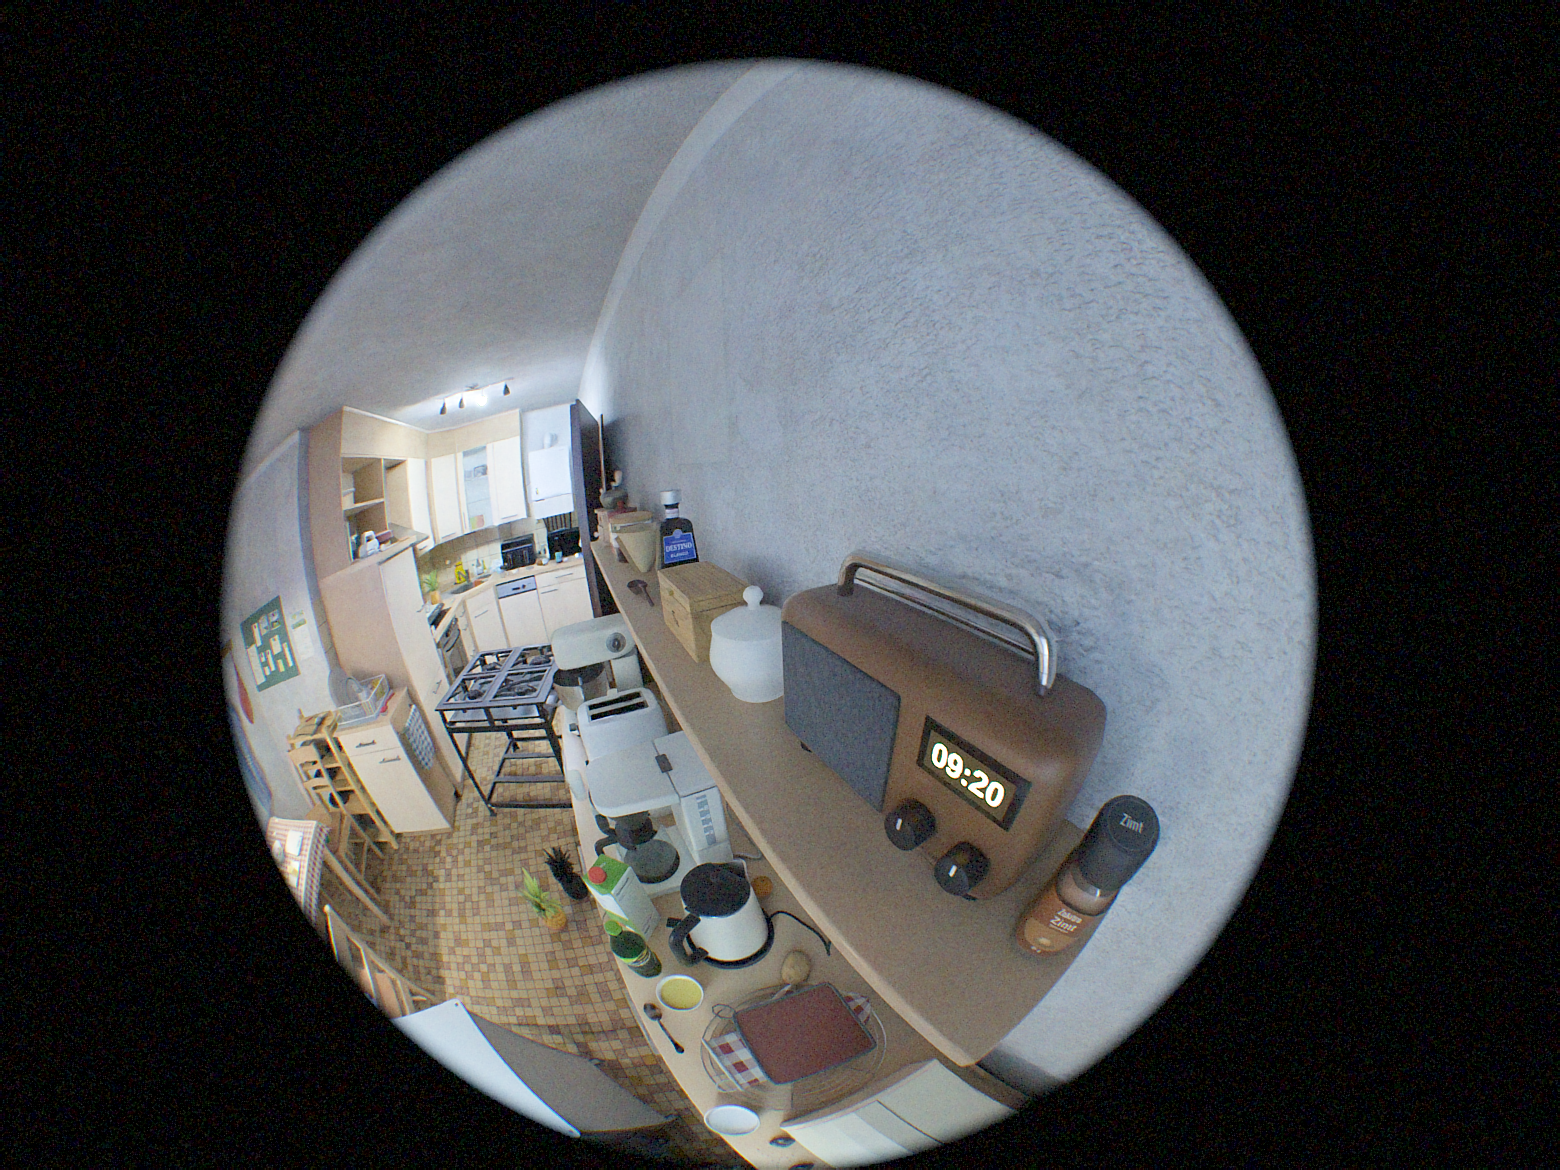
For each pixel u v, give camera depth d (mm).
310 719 989
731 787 302
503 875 1458
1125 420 137
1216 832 79
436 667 2079
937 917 175
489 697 1696
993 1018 94
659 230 716
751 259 414
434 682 1983
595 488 1747
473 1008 597
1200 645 118
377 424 1422
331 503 1047
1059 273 124
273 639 764
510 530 3859
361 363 666
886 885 206
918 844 186
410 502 2251
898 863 221
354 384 779
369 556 1361
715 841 743
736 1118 192
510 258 668
